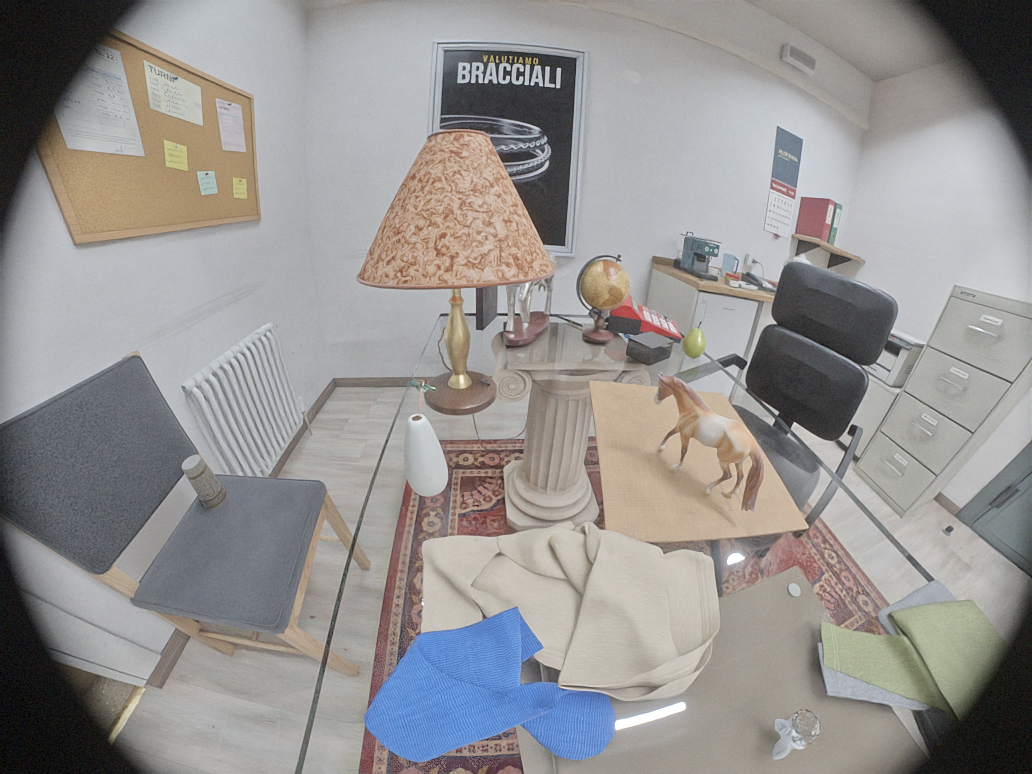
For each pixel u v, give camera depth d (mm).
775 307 972
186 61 448
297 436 1527
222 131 677
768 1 873
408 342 1992
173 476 513
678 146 1486
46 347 295
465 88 1244
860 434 641
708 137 1446
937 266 1069
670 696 194
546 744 166
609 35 1111
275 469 1278
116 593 381
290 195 1252
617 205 1680
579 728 177
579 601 296
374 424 1754
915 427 1019
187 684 437
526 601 290
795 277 871
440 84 1203
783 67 1138
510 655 230
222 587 416
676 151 1504
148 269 542
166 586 365
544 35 1106
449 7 968
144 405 455
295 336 1527
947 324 834
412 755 147
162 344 628
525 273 435
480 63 1170
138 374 445
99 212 363
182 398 720
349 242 1618
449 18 1004
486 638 249
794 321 907
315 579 890
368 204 1525
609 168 1561
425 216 383
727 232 1784
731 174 1572
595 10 1020
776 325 983
